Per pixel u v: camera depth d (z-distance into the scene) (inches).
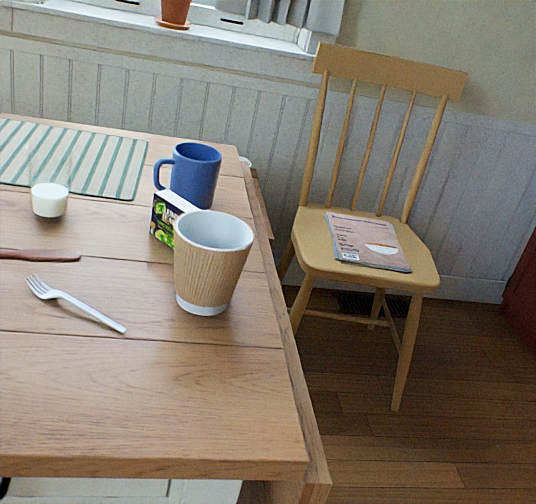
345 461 60.87
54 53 66.17
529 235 89.63
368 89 73.87
